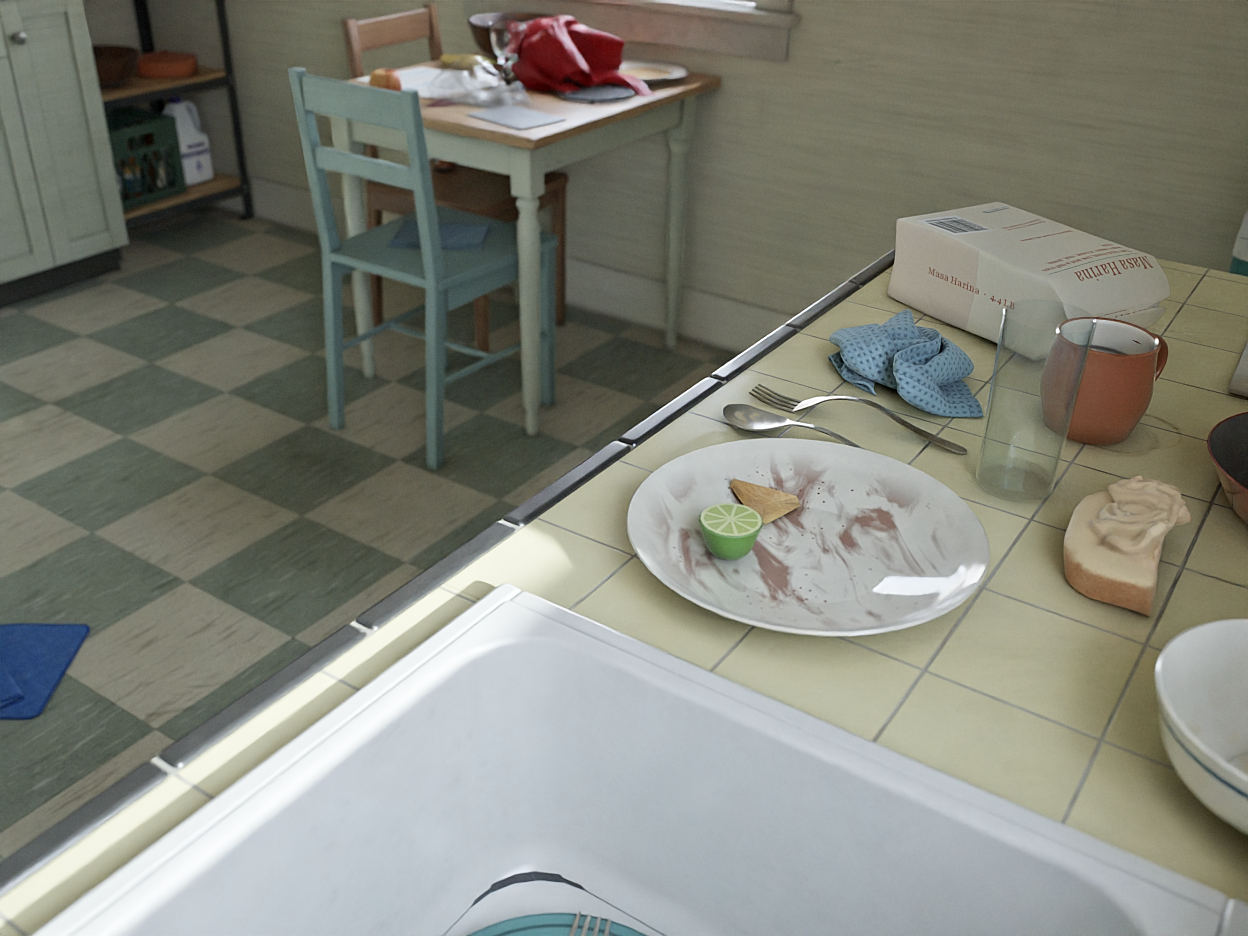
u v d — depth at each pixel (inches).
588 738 29.77
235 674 83.43
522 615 29.88
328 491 105.18
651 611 30.93
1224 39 94.76
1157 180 101.77
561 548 33.40
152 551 96.48
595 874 31.15
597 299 141.06
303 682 28.20
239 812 23.99
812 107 116.81
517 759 30.47
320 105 98.62
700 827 28.59
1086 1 99.28
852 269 121.45
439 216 116.70
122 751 76.60
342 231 161.47
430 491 105.53
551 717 29.96
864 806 25.56
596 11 125.35
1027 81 104.49
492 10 132.81
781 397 42.00
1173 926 22.00
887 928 26.34
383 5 142.31
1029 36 102.90
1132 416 38.55
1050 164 106.24
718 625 30.47
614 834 30.43
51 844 23.58
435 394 105.73
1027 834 23.90
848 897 26.68
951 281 47.42
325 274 108.54
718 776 27.69
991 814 24.35
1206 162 99.07
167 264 153.51
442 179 127.64
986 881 24.43
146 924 22.16
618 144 112.15
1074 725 27.44
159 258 155.37
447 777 29.17
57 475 106.65
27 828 70.83
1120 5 97.96
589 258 140.17
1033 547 33.93
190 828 23.60
